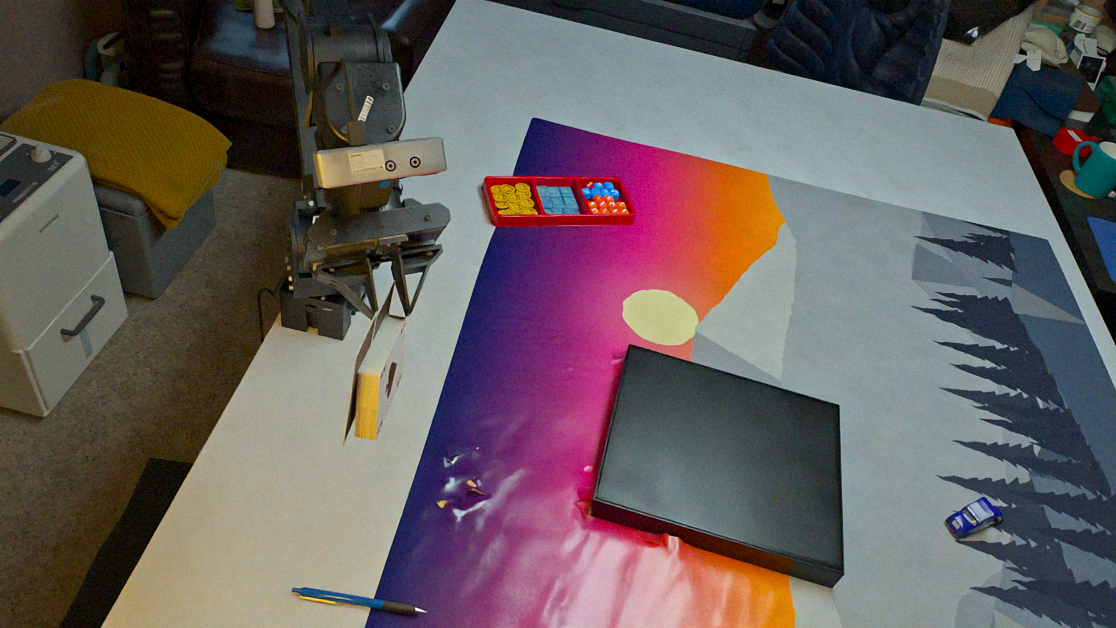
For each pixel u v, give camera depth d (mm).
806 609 966
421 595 894
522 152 1509
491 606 900
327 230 646
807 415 1131
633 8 3073
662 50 1895
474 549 943
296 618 854
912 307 1398
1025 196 1729
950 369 1306
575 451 1063
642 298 1292
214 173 2070
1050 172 1907
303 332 1122
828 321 1334
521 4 3135
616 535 988
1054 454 1216
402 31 2168
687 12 3053
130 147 1950
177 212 1931
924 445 1182
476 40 1771
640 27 3116
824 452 1091
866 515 1077
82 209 1745
